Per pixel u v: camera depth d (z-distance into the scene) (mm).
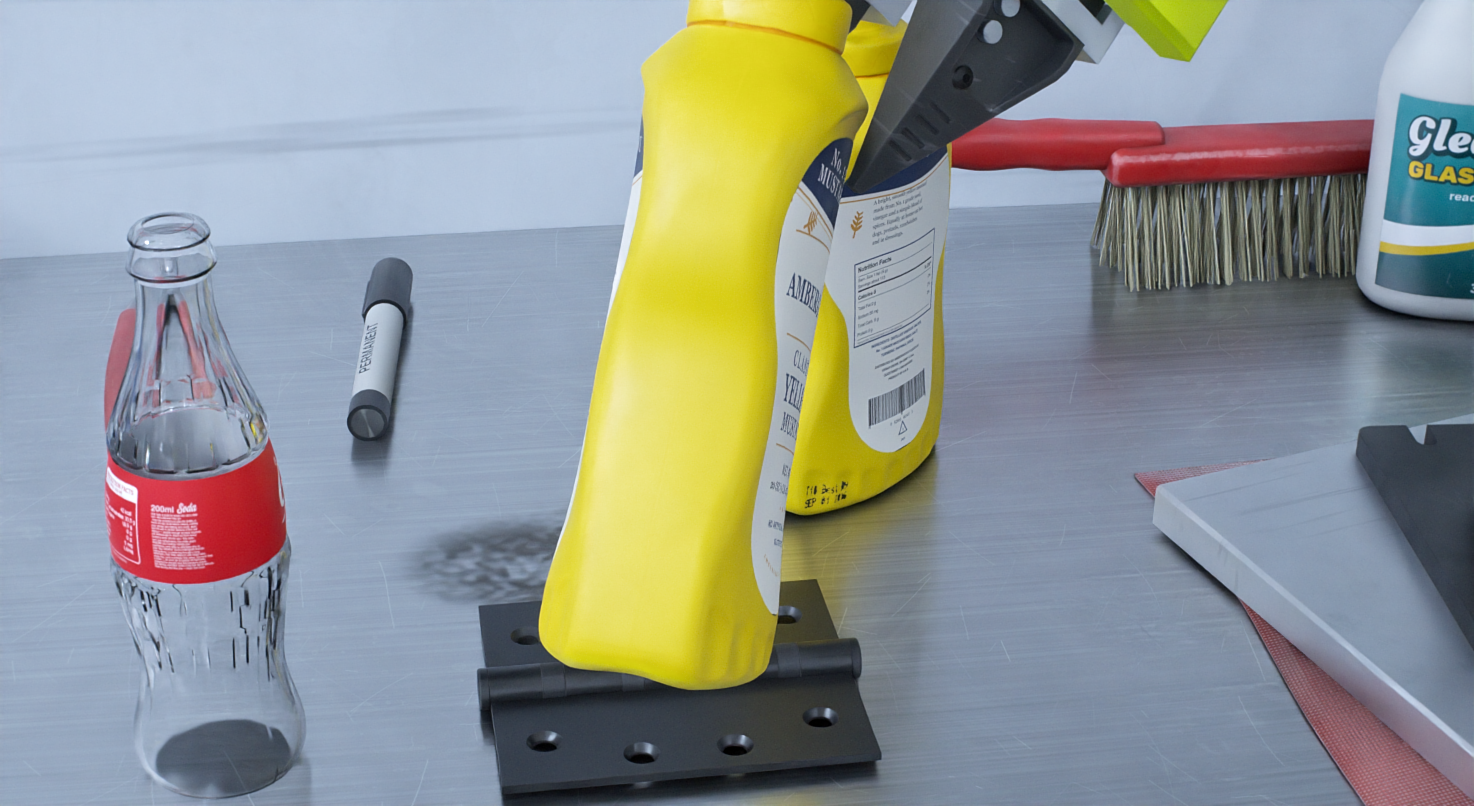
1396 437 840
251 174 1046
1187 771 704
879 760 709
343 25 1021
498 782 697
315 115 1038
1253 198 1025
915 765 707
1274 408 920
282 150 1043
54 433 892
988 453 885
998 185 1103
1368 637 737
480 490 856
